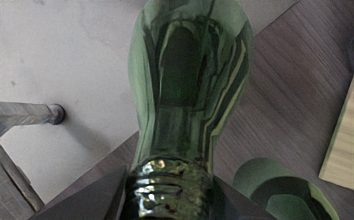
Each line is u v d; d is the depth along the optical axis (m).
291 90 0.476
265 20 1.109
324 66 0.471
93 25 1.159
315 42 0.472
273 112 0.478
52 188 1.177
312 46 0.473
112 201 0.091
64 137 1.172
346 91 0.469
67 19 1.167
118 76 1.153
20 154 1.186
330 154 0.458
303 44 0.474
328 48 0.471
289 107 0.476
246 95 0.481
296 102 0.475
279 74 0.477
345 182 0.456
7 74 1.188
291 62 0.475
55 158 1.175
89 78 1.162
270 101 0.478
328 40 0.471
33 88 1.180
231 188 0.110
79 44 1.164
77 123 1.167
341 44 0.469
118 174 0.106
